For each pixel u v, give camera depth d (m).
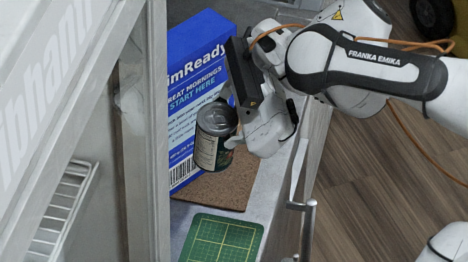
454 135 3.626
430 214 3.384
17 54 0.926
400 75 1.552
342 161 3.534
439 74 1.526
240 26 2.551
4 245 0.966
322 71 1.618
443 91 1.529
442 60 1.543
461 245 1.709
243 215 2.173
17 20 0.933
